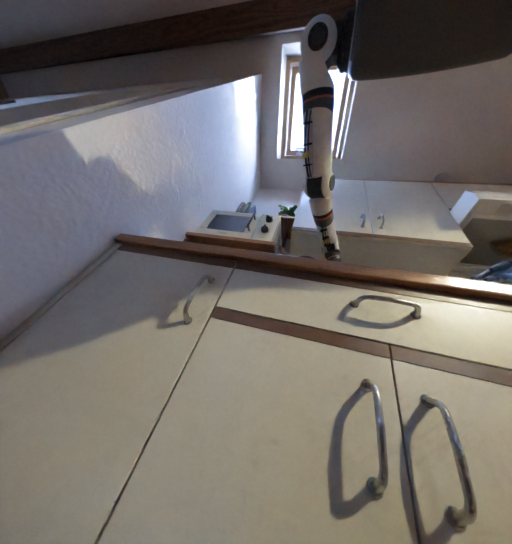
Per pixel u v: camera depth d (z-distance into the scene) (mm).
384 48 373
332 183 635
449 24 335
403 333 398
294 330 419
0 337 459
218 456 294
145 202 784
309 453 289
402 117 1619
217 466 287
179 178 948
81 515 265
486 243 1037
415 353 369
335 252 834
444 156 1654
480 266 1141
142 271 583
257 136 1876
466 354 362
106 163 623
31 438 327
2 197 430
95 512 266
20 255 470
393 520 242
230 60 1766
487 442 282
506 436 285
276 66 1697
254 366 377
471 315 412
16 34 2075
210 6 1586
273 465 283
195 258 602
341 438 297
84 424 335
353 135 1761
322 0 1316
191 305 485
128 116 667
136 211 751
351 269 499
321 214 701
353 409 320
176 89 1068
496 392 321
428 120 1584
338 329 414
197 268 573
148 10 1687
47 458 308
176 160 911
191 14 1523
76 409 351
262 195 2084
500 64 1362
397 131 1666
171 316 468
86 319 481
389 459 278
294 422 315
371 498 255
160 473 287
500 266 646
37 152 471
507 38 330
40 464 304
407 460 277
